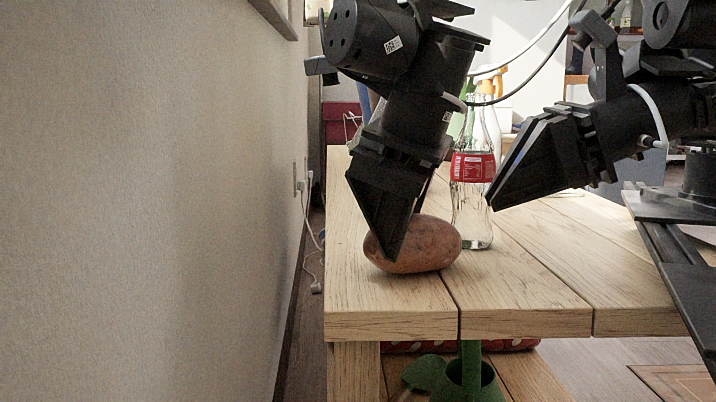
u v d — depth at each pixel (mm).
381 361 1351
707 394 1524
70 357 285
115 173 345
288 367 1665
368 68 527
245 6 894
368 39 505
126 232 364
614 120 583
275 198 1378
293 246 2066
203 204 587
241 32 851
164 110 449
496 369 1300
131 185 373
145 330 400
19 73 239
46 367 261
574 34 5596
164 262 447
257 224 1029
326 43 543
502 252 709
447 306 538
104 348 328
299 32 2579
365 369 559
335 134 3495
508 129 3597
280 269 1510
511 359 1346
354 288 583
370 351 556
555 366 1679
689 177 777
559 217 895
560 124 576
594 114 558
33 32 251
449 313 532
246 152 896
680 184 4706
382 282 601
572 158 583
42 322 257
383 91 582
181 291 498
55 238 270
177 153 487
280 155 1527
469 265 658
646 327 543
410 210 551
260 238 1073
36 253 252
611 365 1688
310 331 1905
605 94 595
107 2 335
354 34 499
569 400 1175
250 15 951
